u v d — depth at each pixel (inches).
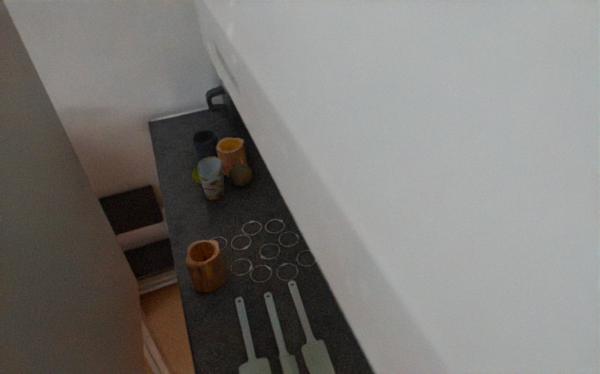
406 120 3.89
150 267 76.57
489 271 3.03
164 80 62.14
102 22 54.84
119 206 69.50
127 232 74.85
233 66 8.99
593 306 2.43
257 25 7.29
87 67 57.20
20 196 21.65
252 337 36.66
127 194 69.45
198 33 60.19
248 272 42.03
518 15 2.98
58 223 26.06
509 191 2.94
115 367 29.56
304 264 42.58
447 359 3.29
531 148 2.83
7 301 17.62
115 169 67.18
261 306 39.00
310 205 5.95
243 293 40.16
